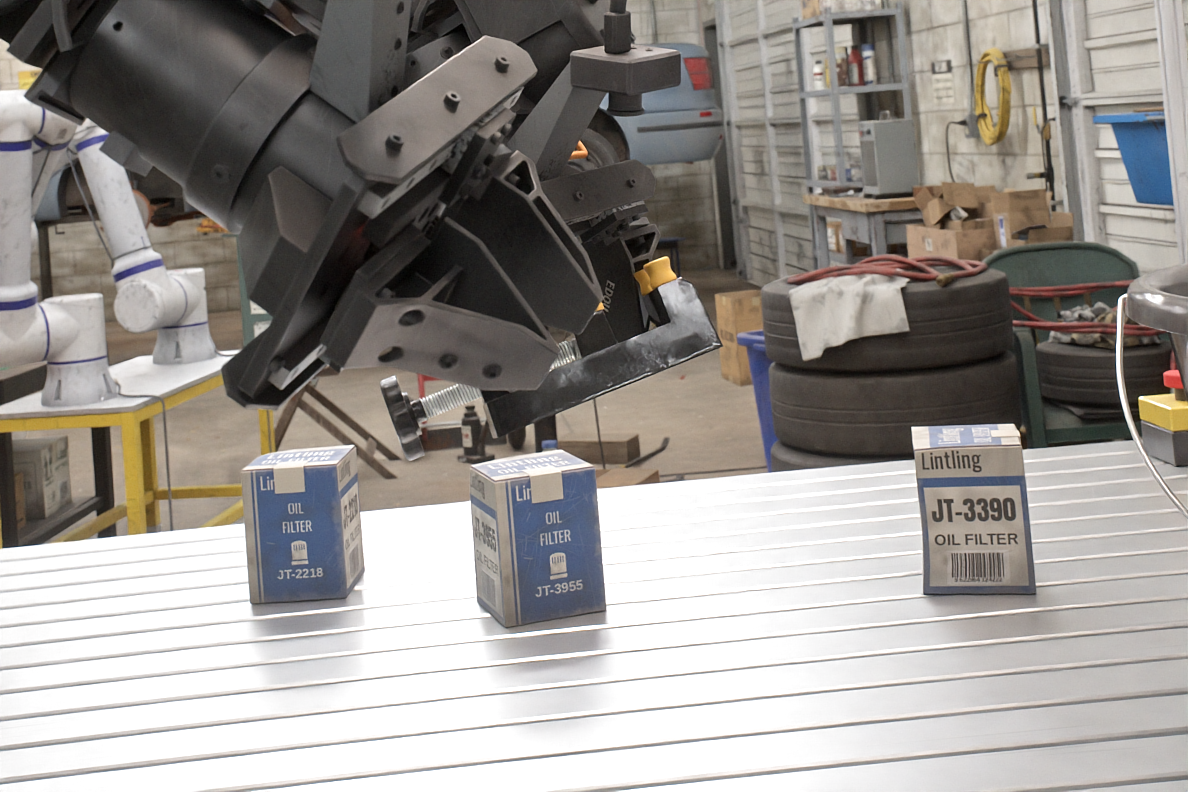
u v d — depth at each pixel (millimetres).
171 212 10287
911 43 8416
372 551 1456
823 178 8882
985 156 7476
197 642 1227
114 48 487
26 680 1173
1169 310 845
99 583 1425
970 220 5590
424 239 477
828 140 10159
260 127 476
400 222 463
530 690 1068
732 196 12899
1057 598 1170
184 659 1188
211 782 952
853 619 1155
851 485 1562
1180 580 1192
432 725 1012
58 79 493
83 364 4528
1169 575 1215
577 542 1216
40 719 1087
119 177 5164
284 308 454
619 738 966
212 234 13867
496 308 474
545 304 509
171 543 1555
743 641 1125
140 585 1406
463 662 1128
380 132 451
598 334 745
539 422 5398
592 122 10392
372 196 441
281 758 979
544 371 472
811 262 10839
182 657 1193
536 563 1205
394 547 1462
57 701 1120
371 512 1609
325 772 952
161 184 10196
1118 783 863
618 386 738
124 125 494
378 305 442
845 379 4077
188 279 5270
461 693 1066
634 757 936
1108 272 4928
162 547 1537
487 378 469
